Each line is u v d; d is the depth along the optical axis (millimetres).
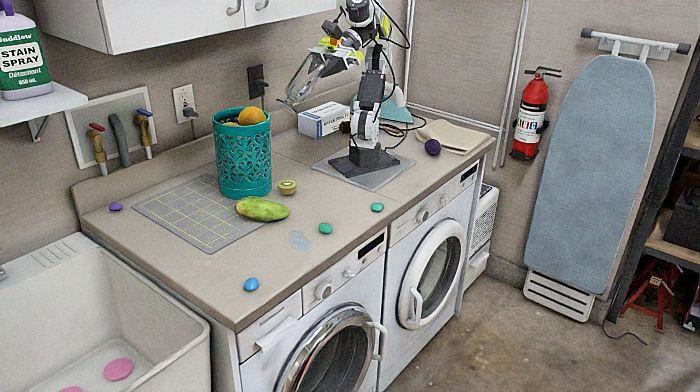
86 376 1405
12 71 1093
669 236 2185
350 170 1670
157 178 1595
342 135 1958
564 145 2066
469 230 2200
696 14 1757
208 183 1609
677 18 1795
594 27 1968
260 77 1842
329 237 1376
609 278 2322
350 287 1545
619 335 2359
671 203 2421
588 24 1977
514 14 2136
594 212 2101
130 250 1309
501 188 2490
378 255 1611
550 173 2152
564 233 2223
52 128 1343
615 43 1898
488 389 2084
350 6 1337
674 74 1864
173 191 1561
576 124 2003
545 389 2090
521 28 2095
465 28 2292
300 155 1801
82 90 1371
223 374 1240
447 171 1722
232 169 1474
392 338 1933
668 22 1816
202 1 1200
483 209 2353
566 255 2260
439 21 2357
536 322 2419
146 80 1506
